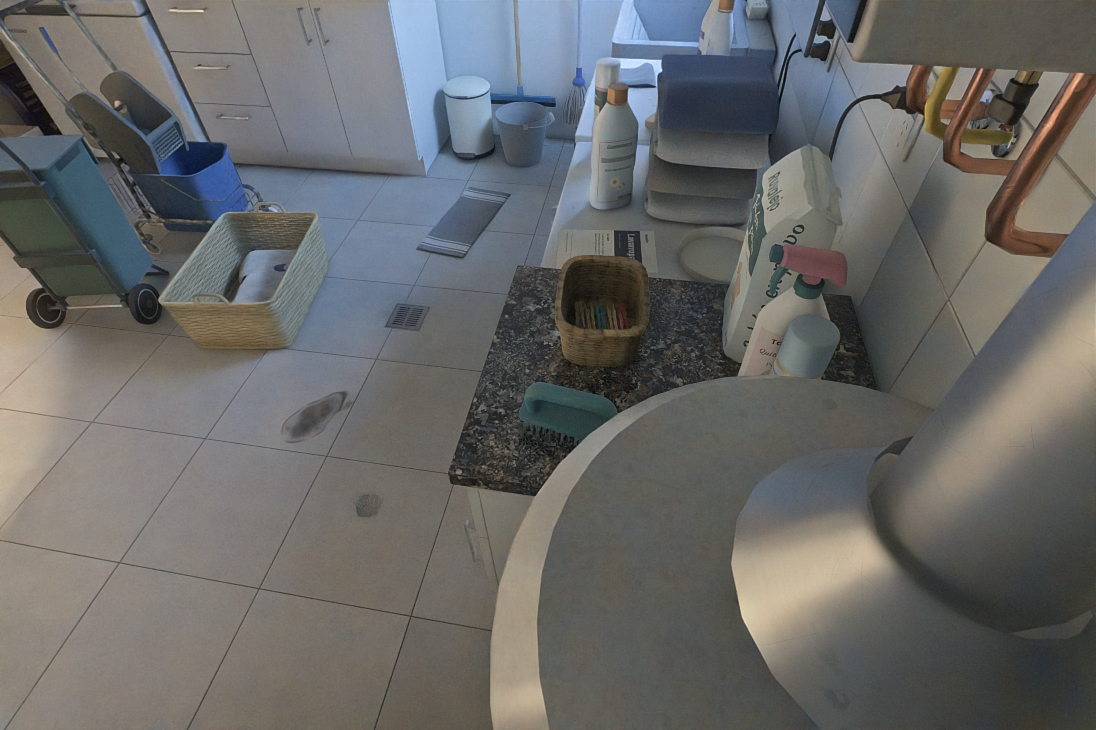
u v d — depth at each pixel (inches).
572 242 48.96
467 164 126.44
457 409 79.66
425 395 81.52
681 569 13.33
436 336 89.64
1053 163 21.97
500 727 12.20
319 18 100.70
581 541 13.93
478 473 31.35
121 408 81.10
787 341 26.78
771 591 10.44
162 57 110.15
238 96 114.42
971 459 7.18
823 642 9.50
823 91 53.06
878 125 39.41
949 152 22.96
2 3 106.65
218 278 95.01
